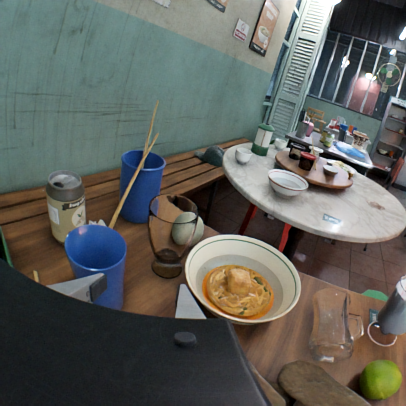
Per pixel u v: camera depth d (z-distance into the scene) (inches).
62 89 24.98
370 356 9.03
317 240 69.66
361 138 84.34
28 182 20.82
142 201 14.66
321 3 116.56
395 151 174.53
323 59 284.07
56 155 25.95
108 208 14.71
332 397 5.44
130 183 13.22
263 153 42.69
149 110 44.57
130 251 11.99
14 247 5.78
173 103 51.26
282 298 11.37
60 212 8.70
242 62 76.11
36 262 6.46
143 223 15.16
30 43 17.75
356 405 4.73
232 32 64.23
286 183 31.37
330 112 188.40
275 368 7.66
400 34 172.68
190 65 52.58
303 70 118.36
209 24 53.52
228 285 10.99
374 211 32.42
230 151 39.52
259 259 14.06
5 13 12.01
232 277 10.98
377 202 36.58
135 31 34.84
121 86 35.97
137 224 14.74
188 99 56.17
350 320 12.02
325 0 101.86
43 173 23.71
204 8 49.55
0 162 15.44
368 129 180.65
